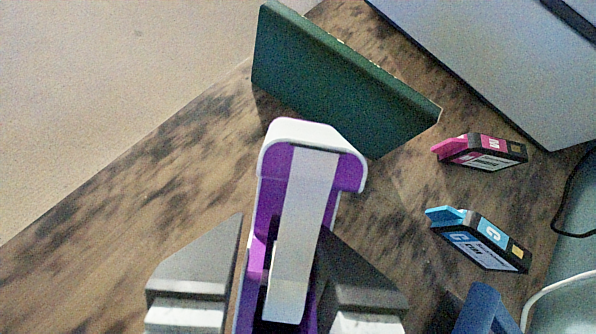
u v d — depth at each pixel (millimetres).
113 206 248
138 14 1161
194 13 1227
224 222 132
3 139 896
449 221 284
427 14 357
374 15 407
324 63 236
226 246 112
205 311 85
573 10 269
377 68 225
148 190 259
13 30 1020
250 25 1276
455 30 349
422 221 313
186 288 87
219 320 83
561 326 295
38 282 218
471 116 384
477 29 332
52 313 214
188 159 276
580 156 408
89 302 221
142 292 231
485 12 315
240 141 295
